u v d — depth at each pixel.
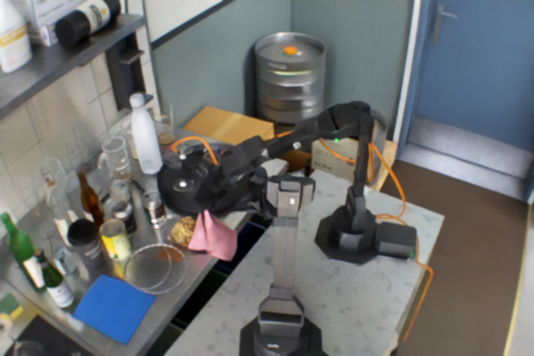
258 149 1.096
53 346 1.102
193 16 1.920
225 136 2.051
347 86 2.935
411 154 3.123
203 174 1.186
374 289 1.221
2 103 0.904
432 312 2.192
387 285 1.229
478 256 2.444
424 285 2.319
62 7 1.121
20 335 1.113
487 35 2.440
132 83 1.704
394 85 2.762
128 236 1.396
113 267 1.317
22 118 1.279
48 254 1.350
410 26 2.465
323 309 1.179
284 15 2.713
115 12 1.180
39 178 1.425
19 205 1.372
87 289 1.255
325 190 1.514
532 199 2.706
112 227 1.303
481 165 3.017
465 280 2.327
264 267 1.285
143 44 1.691
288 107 2.487
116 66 1.540
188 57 1.996
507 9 2.264
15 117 1.250
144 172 1.628
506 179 2.920
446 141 3.049
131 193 1.556
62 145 1.482
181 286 1.269
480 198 2.792
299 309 0.986
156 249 1.370
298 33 2.574
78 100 1.480
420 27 2.437
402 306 1.176
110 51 1.506
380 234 1.296
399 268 1.271
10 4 0.933
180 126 2.122
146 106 1.840
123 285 1.265
